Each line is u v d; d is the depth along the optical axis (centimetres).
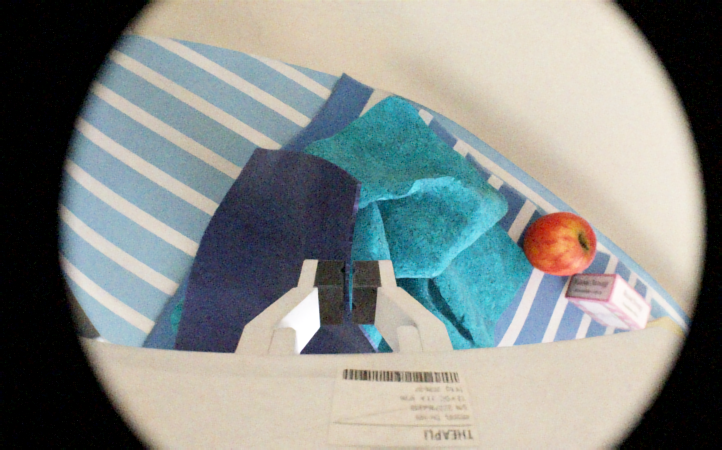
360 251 20.3
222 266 21.4
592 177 30.4
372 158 25.9
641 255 38.1
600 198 32.8
